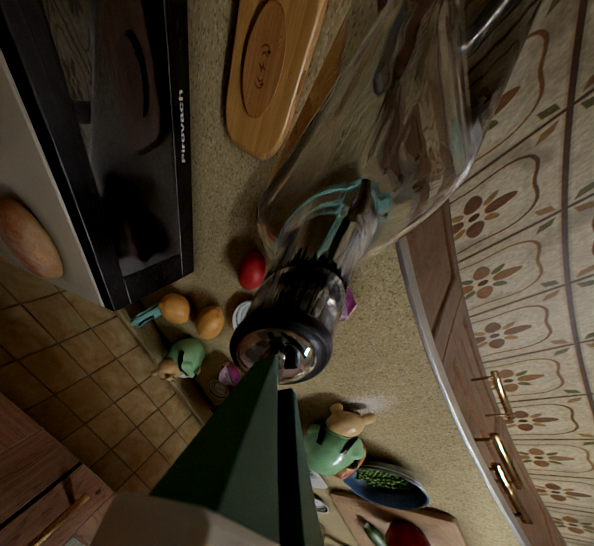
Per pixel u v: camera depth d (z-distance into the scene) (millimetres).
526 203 821
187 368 656
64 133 287
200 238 504
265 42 323
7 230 363
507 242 867
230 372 633
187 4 361
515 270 891
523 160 791
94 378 663
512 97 759
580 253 835
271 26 317
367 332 432
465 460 494
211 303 585
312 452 567
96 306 696
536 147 777
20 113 286
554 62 726
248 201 419
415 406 472
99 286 393
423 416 477
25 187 352
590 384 986
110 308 415
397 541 631
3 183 377
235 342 72
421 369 428
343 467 553
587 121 741
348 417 514
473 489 527
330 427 542
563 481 1218
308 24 306
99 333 690
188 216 465
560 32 711
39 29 259
